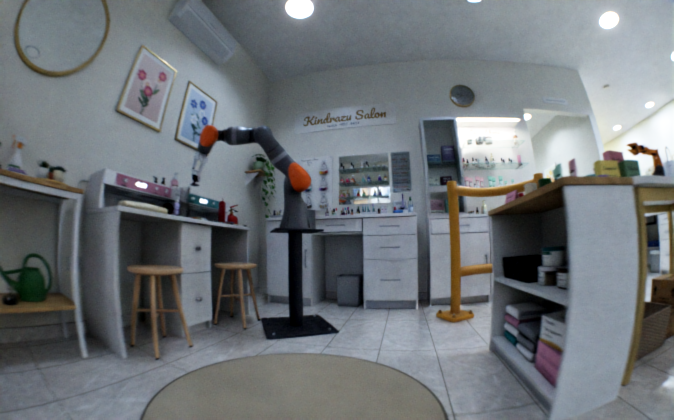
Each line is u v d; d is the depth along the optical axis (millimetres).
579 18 1536
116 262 857
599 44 1750
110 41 966
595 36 1663
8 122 405
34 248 629
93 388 474
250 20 2162
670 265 761
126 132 1276
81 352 661
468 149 2647
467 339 1297
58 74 654
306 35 2500
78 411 320
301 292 1725
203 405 631
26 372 282
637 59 1585
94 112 996
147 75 1362
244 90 2720
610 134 3913
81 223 962
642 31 1114
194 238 1426
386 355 1191
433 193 2674
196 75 1909
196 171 1638
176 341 1153
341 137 3002
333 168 2969
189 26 1573
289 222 1706
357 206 2848
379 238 2295
